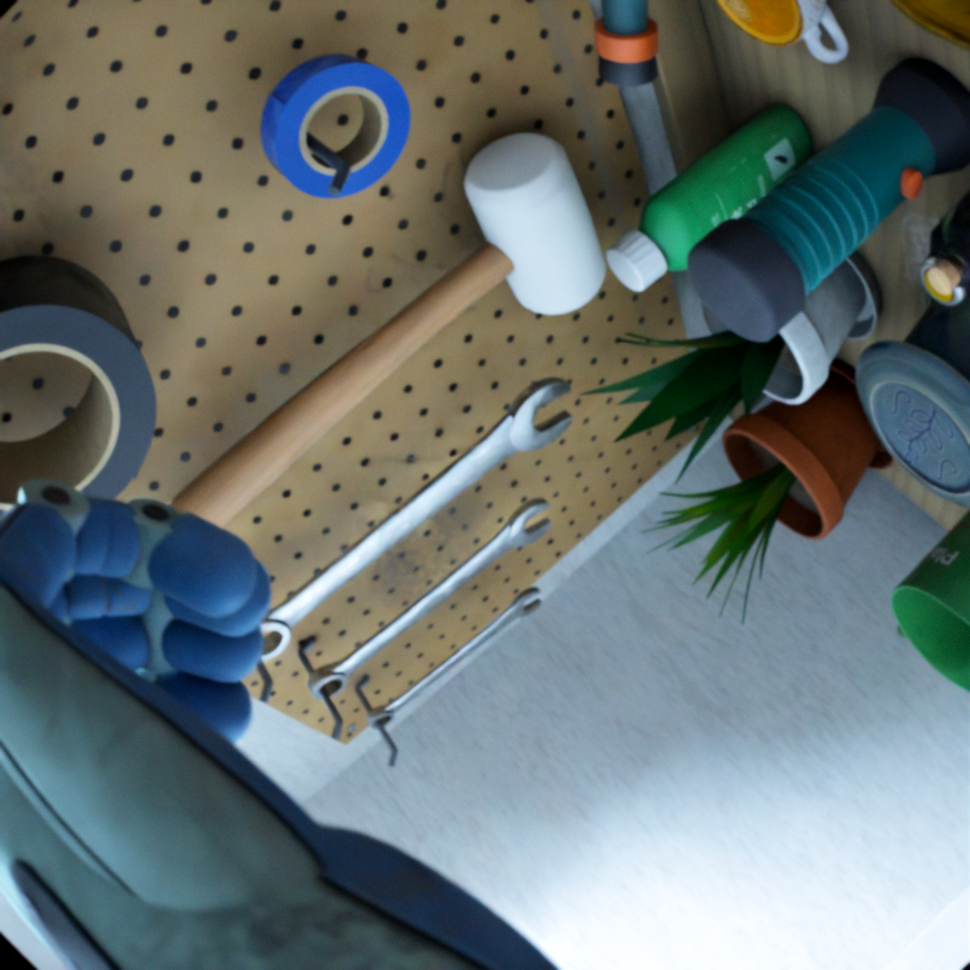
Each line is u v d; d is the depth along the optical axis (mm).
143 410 330
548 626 809
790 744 675
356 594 609
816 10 348
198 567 120
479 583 698
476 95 417
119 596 129
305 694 646
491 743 767
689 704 725
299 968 55
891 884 574
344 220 418
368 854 69
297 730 710
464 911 66
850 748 653
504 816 726
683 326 654
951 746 617
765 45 450
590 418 653
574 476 687
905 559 719
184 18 298
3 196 294
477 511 637
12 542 94
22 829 68
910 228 468
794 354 528
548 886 680
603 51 341
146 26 289
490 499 638
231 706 146
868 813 618
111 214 338
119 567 118
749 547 678
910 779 618
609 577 814
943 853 568
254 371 442
